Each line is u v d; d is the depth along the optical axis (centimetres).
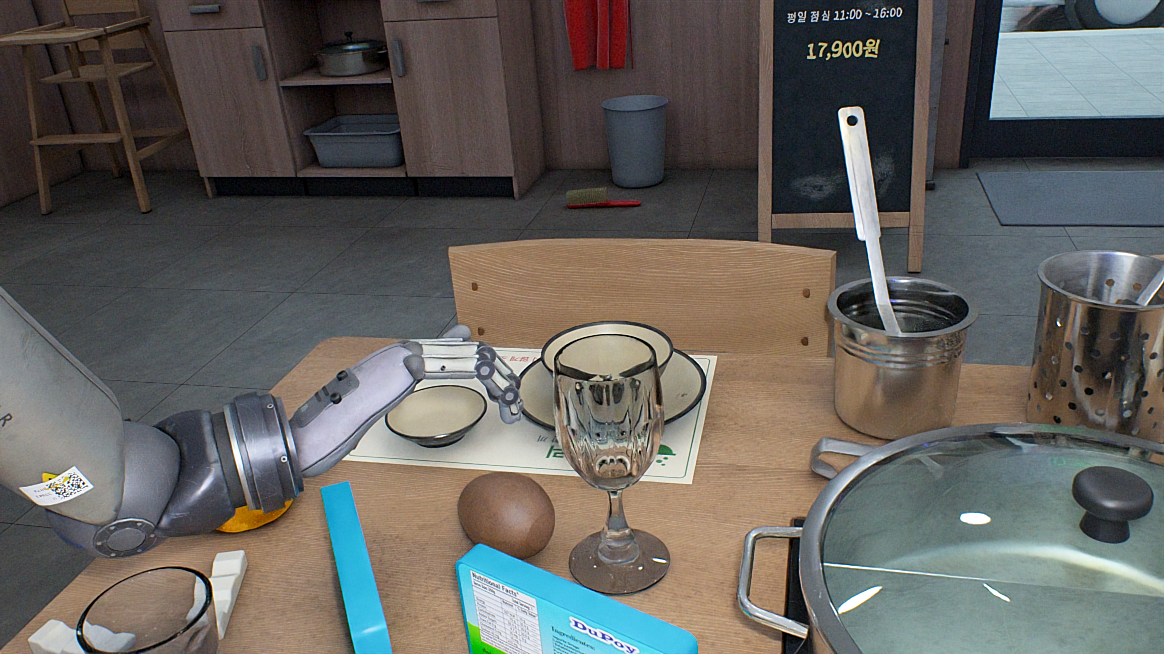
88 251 356.6
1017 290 266.7
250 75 375.1
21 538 196.0
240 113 383.7
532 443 79.4
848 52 273.5
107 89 443.3
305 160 396.1
